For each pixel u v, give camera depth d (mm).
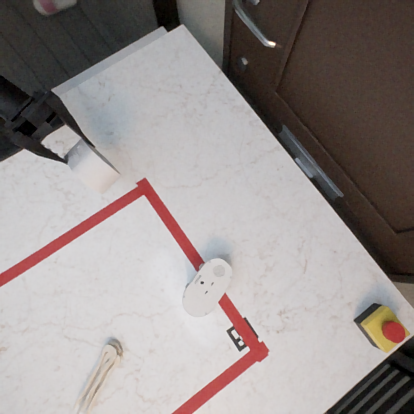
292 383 611
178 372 610
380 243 792
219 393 604
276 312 639
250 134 723
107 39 1711
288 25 582
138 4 1005
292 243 671
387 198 649
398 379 918
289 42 596
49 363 609
